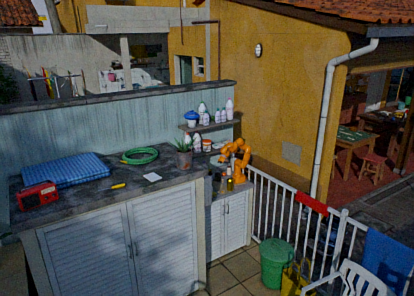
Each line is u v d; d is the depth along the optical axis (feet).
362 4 15.086
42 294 7.223
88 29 27.692
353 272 7.987
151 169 8.546
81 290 7.830
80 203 6.889
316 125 13.426
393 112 22.644
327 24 11.745
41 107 8.117
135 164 8.829
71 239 7.228
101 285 8.134
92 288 7.972
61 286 7.494
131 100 9.514
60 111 8.493
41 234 6.759
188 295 10.195
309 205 9.342
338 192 16.489
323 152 13.426
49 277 7.196
